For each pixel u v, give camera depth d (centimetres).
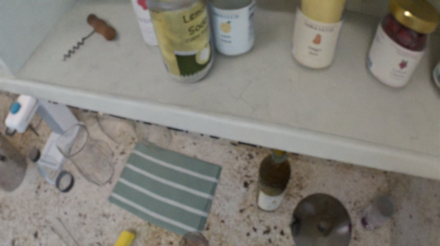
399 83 26.6
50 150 88.6
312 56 28.9
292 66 32.1
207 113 28.7
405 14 20.8
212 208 72.6
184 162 81.0
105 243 69.0
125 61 36.0
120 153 85.8
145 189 77.1
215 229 69.2
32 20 40.2
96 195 77.8
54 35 44.1
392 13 22.5
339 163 72.9
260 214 70.2
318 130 26.6
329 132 26.3
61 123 84.9
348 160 26.9
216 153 82.3
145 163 82.1
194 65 29.2
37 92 37.1
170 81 32.6
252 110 28.8
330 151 26.6
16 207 76.8
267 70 32.1
